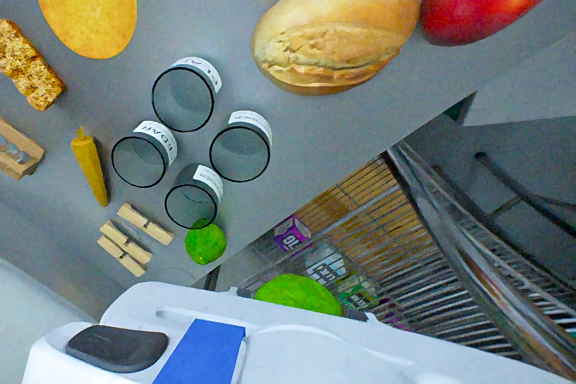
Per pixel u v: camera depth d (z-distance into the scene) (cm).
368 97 41.1
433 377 12.3
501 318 27.2
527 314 26.8
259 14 39.0
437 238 35.0
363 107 41.8
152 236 57.4
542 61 42.3
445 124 124.8
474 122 45.7
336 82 34.4
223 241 52.0
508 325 26.7
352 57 32.5
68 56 45.8
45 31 44.8
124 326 15.4
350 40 31.7
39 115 51.2
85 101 48.5
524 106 44.3
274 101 43.3
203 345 9.3
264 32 34.9
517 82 43.3
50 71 46.4
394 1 31.3
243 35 40.3
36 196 59.4
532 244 141.8
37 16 44.1
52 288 57.6
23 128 52.9
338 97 41.7
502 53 37.5
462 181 133.7
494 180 131.8
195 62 38.9
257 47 36.4
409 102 40.6
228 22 40.0
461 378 12.5
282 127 44.8
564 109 44.2
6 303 53.6
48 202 59.5
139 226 56.8
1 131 53.0
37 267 58.0
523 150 125.8
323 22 31.4
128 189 54.8
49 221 61.8
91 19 42.6
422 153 130.9
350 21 31.1
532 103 44.1
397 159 48.6
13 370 49.5
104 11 41.8
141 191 54.5
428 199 39.5
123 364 9.4
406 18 32.3
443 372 12.6
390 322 86.3
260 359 8.9
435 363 15.6
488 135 124.7
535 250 142.8
